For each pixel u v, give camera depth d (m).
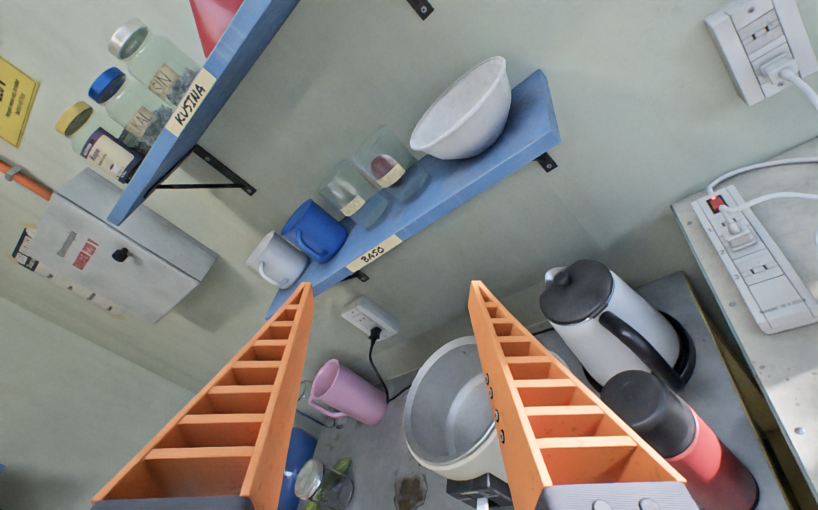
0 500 1.075
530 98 0.529
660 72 0.553
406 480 0.935
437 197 0.548
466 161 0.552
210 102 0.535
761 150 0.603
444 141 0.489
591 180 0.678
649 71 0.554
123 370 1.393
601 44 0.541
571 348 0.669
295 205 0.815
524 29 0.543
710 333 0.669
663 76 0.556
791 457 0.943
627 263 0.786
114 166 0.634
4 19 0.644
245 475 0.110
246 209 0.843
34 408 1.197
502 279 0.868
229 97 0.670
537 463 0.105
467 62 0.582
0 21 0.647
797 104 0.554
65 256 0.890
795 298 0.445
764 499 0.508
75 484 1.189
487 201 0.738
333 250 0.700
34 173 0.866
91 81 0.695
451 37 0.563
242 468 0.108
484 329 0.157
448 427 0.861
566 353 0.838
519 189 0.711
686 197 0.666
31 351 1.246
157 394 1.434
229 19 0.454
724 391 0.606
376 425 1.131
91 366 1.335
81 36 0.644
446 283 0.903
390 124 0.665
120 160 0.629
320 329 1.103
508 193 0.720
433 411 0.856
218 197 0.832
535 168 0.679
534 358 0.139
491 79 0.545
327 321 1.072
